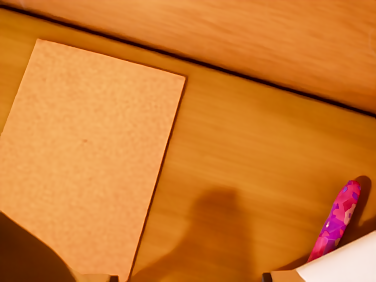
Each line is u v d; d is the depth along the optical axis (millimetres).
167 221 614
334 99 659
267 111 647
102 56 649
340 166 636
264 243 613
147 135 631
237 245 612
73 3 642
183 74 652
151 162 625
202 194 622
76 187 615
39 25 658
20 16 660
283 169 633
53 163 620
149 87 644
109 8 635
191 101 645
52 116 631
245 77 667
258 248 612
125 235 606
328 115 649
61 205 610
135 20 639
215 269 605
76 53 649
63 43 654
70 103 635
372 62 602
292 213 622
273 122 644
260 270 607
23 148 622
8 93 638
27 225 604
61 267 68
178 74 652
